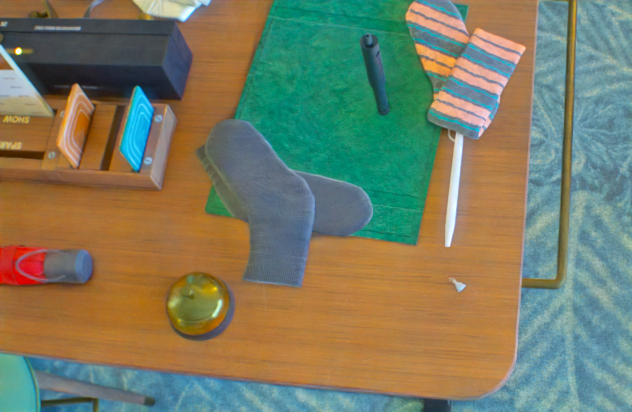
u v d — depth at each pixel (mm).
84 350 1163
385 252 1209
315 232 1223
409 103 1294
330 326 1170
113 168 1221
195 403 2037
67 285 1201
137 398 1958
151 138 1238
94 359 1158
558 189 2228
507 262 1198
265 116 1293
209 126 1294
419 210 1227
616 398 2017
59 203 1252
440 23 1339
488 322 1166
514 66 1315
